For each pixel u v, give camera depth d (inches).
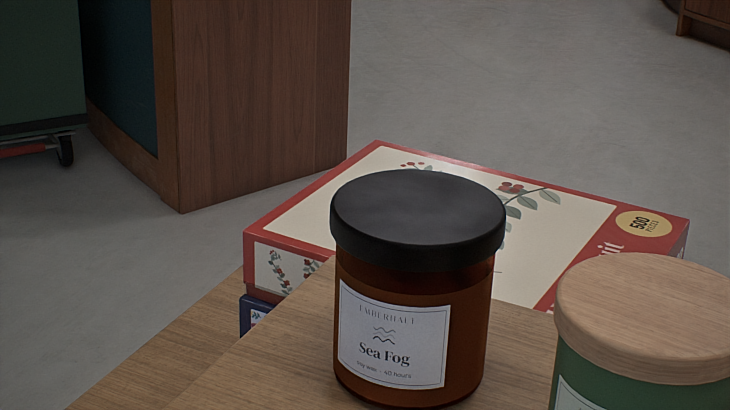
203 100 104.16
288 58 108.86
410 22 164.88
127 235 103.46
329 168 117.91
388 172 21.88
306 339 23.23
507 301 27.44
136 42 107.24
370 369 20.76
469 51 154.00
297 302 24.51
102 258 99.48
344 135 117.55
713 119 134.76
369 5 171.90
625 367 16.79
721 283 18.45
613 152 124.67
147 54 105.88
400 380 20.63
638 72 148.93
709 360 16.57
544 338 23.57
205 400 21.24
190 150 105.32
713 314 17.57
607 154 124.11
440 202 20.78
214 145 106.94
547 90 141.47
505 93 139.96
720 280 18.54
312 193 32.42
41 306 92.01
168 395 33.70
